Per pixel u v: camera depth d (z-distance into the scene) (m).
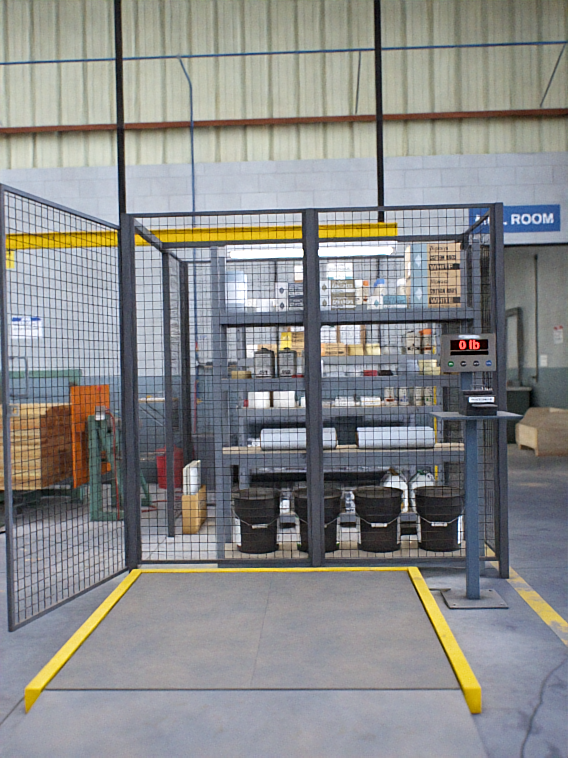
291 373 4.480
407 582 3.884
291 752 2.242
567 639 3.262
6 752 2.276
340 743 2.282
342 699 2.532
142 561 4.318
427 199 7.992
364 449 4.431
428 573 4.362
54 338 8.183
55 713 2.487
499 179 7.958
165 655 2.943
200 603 3.600
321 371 4.261
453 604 3.727
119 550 5.086
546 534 5.310
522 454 10.180
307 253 4.240
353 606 3.507
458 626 3.457
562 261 10.192
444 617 3.586
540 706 2.626
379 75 6.579
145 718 2.445
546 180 7.937
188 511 5.561
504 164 7.953
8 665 3.096
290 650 2.970
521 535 5.295
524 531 5.422
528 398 11.613
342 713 2.446
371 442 4.382
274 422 8.096
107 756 2.244
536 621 3.503
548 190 7.938
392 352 5.645
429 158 7.985
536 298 11.380
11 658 3.173
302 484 5.901
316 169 8.037
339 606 3.511
